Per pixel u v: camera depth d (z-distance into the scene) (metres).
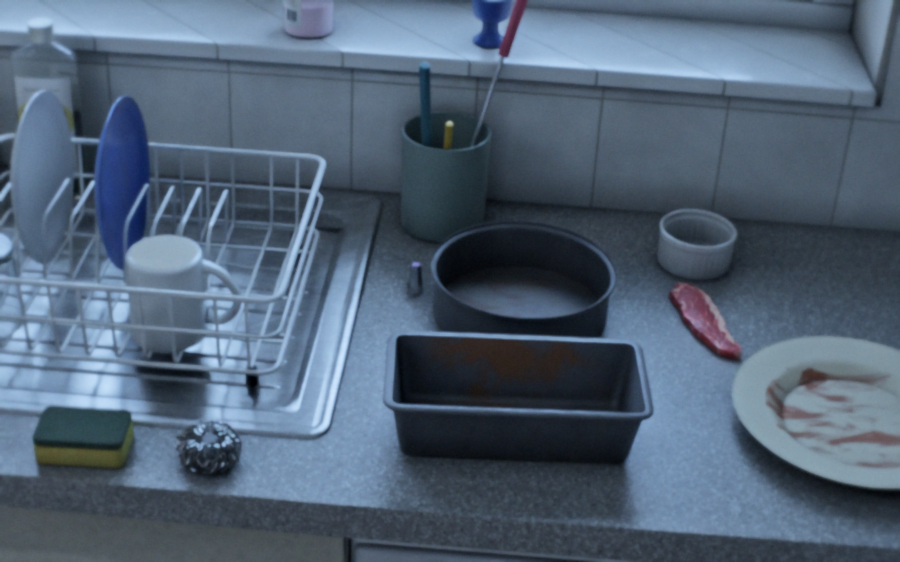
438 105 1.734
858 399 1.461
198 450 1.312
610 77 1.685
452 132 1.620
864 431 1.416
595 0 1.835
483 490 1.325
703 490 1.338
